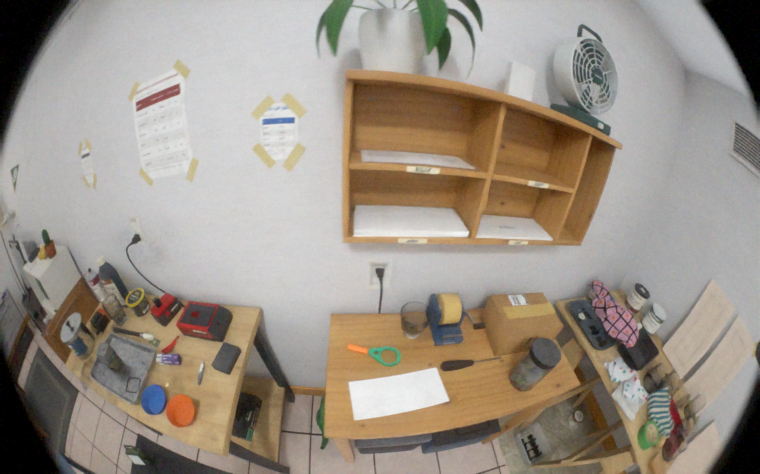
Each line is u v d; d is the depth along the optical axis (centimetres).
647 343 58.4
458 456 89.9
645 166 57.1
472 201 49.8
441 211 56.8
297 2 31.4
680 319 51.3
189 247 60.4
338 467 83.5
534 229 56.9
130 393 34.4
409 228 49.5
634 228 74.6
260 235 61.2
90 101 25.4
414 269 72.4
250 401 83.4
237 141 46.9
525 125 48.9
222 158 48.4
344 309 79.3
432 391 54.8
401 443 74.1
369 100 44.5
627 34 29.1
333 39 24.7
